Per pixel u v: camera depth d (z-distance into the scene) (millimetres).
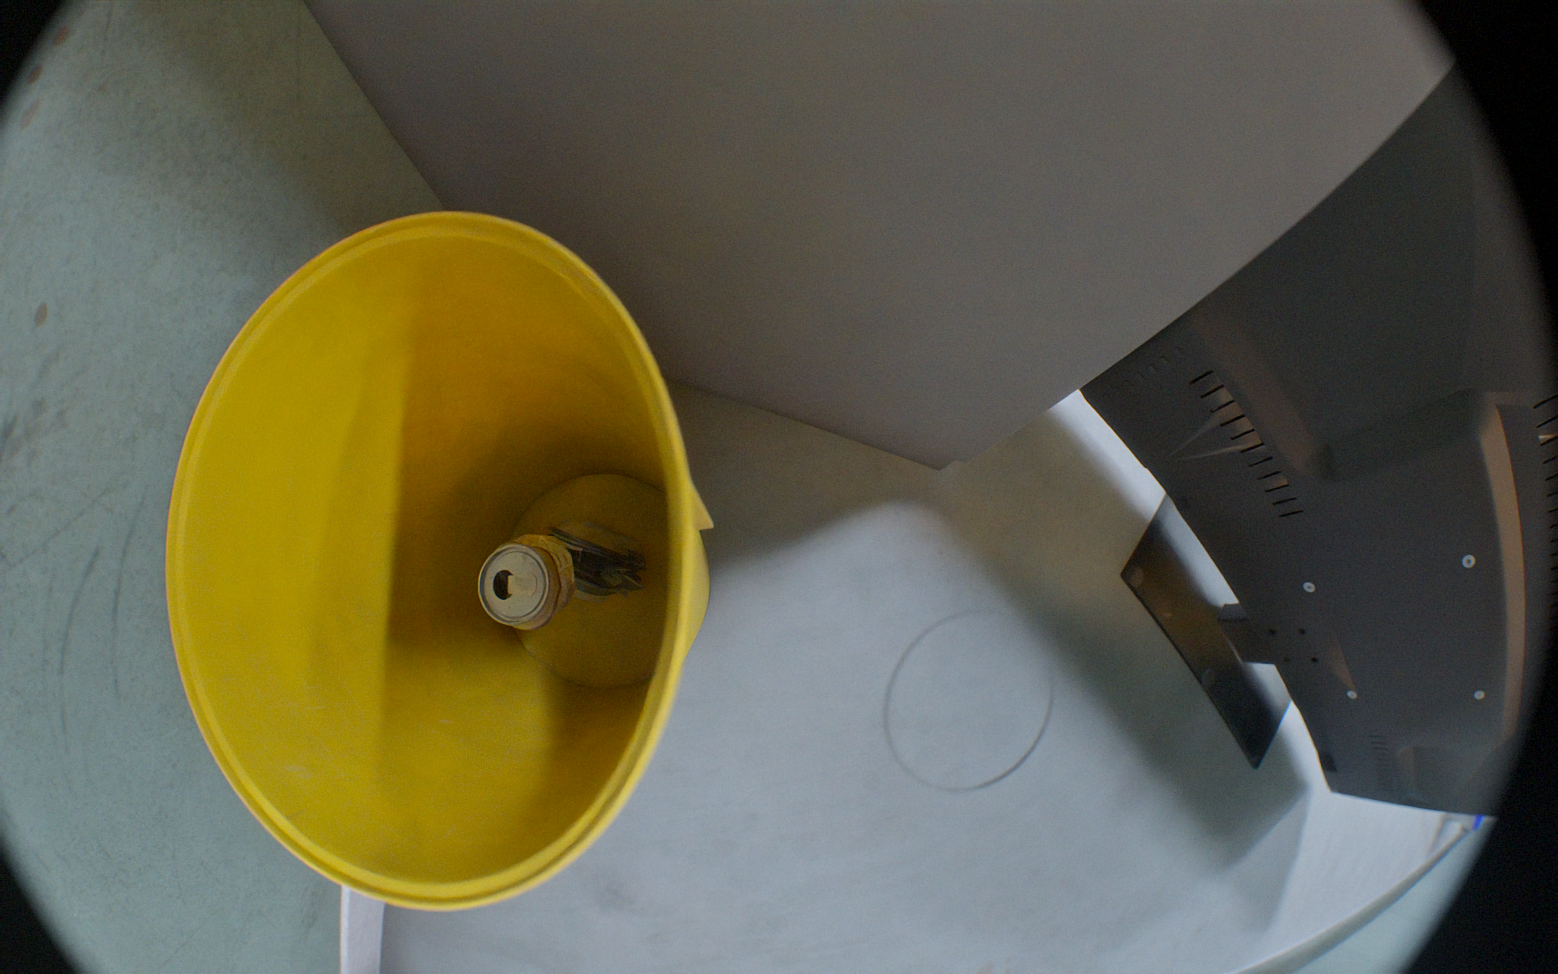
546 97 188
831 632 473
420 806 179
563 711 371
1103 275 180
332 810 143
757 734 453
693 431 517
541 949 393
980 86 126
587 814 125
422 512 349
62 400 78
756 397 493
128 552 130
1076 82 106
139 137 72
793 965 390
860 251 239
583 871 420
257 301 189
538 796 199
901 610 475
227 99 110
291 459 217
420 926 391
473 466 380
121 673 120
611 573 386
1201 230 128
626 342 154
